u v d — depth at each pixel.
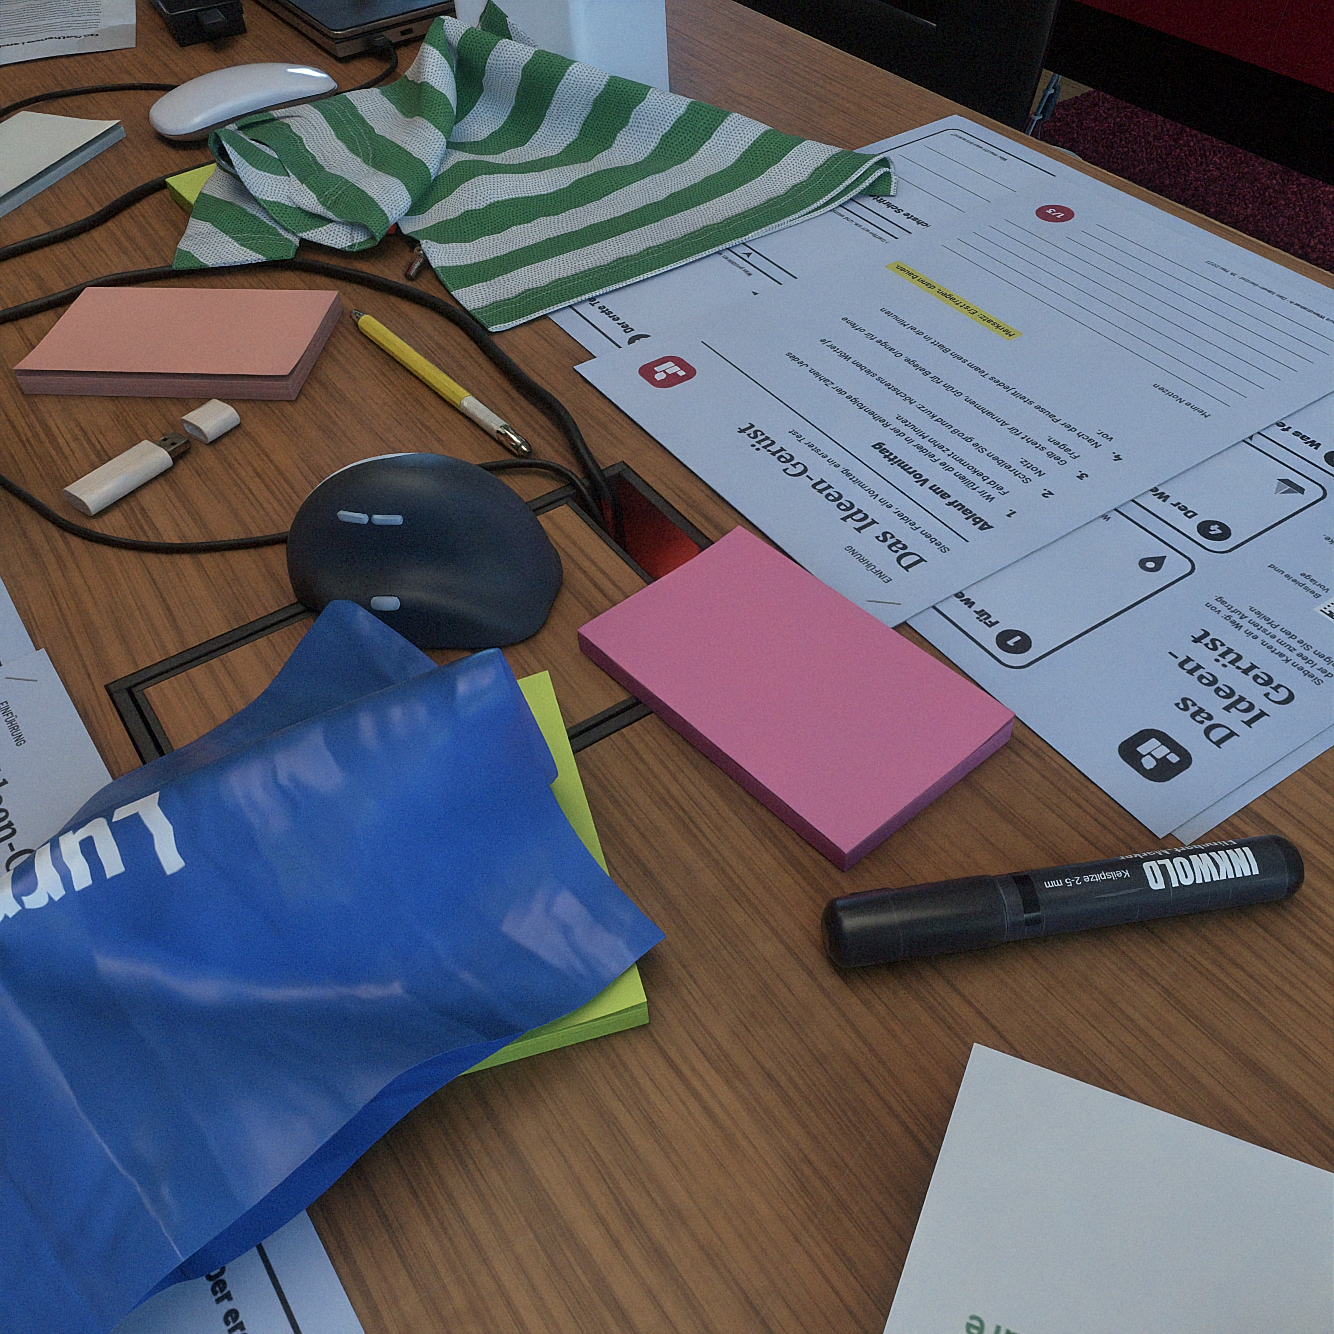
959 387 0.540
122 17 0.907
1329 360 0.541
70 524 0.500
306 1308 0.296
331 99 0.723
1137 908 0.346
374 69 0.822
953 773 0.389
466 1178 0.316
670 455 0.520
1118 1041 0.333
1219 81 1.661
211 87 0.752
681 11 0.869
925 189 0.669
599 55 0.697
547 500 0.502
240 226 0.650
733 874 0.375
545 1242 0.304
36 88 0.826
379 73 0.817
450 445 0.531
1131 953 0.351
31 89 0.825
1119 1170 0.282
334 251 0.654
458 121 0.733
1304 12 1.525
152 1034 0.307
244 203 0.663
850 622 0.430
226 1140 0.288
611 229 0.650
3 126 0.767
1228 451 0.503
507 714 0.327
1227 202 1.842
